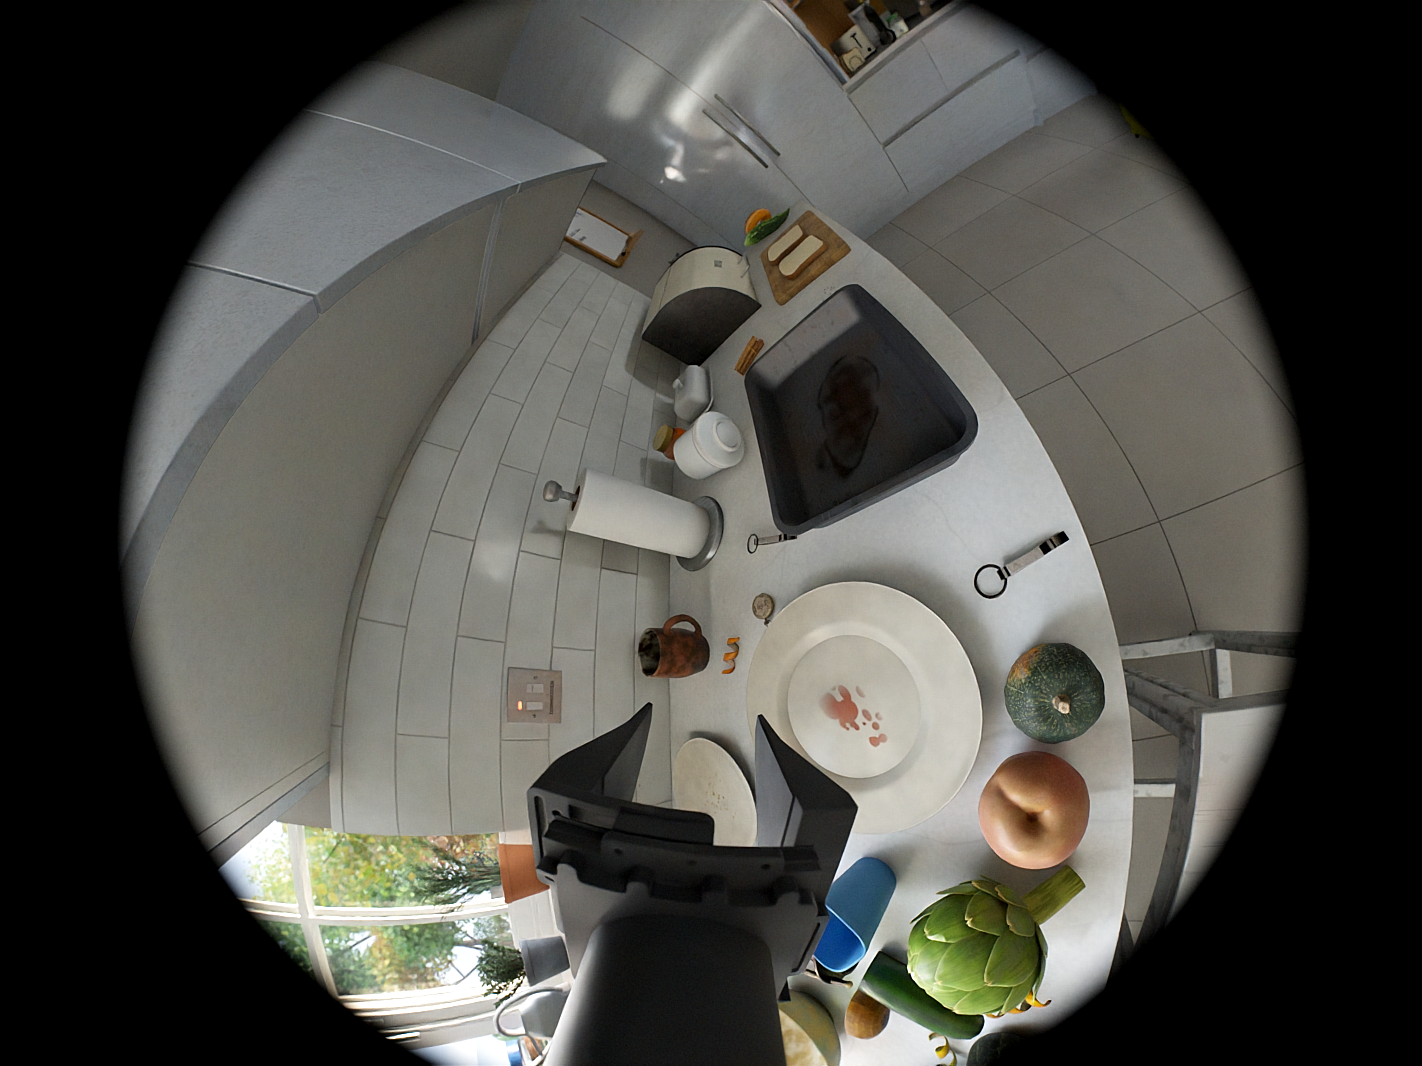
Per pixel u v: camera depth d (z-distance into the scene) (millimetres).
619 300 792
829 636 304
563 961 218
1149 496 377
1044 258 577
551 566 459
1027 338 692
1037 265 608
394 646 264
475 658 336
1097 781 83
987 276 801
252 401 62
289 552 124
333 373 130
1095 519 512
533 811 64
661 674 405
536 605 423
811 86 572
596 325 692
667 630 420
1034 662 130
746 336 601
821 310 356
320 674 166
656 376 784
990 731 160
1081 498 553
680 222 1374
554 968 200
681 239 1420
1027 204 568
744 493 485
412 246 145
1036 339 663
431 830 200
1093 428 521
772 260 540
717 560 501
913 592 250
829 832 68
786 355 429
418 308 214
